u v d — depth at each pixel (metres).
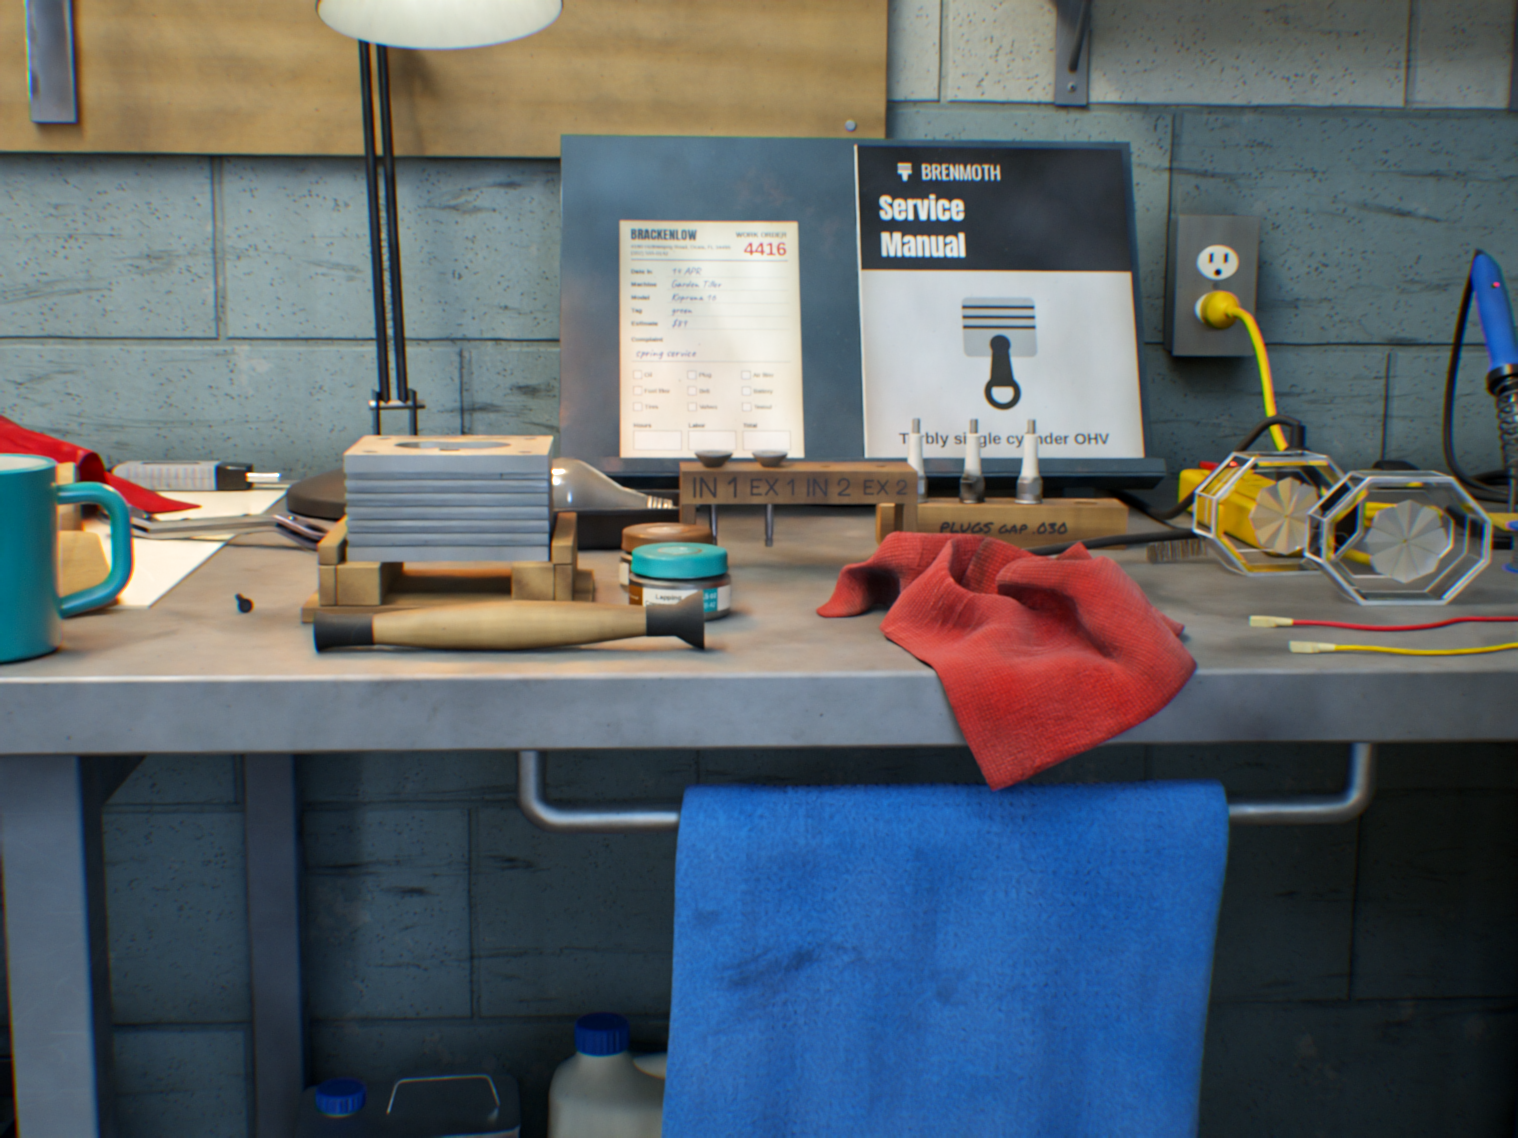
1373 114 1.714
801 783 1.779
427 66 1.632
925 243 1.564
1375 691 1.013
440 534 1.108
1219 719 1.010
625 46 1.641
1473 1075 1.876
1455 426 1.767
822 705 0.993
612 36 1.639
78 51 1.610
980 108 1.689
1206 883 1.044
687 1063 1.037
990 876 1.034
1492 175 1.731
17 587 0.985
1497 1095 1.881
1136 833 1.038
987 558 1.081
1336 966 1.847
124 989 1.765
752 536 1.412
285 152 1.635
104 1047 1.059
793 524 1.469
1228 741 1.012
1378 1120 1.876
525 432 1.707
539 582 1.103
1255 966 1.841
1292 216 1.724
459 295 1.683
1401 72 1.710
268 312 1.674
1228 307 1.636
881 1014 1.043
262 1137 1.726
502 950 1.785
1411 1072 1.871
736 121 1.658
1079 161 1.591
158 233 1.656
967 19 1.675
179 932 1.760
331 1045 1.788
